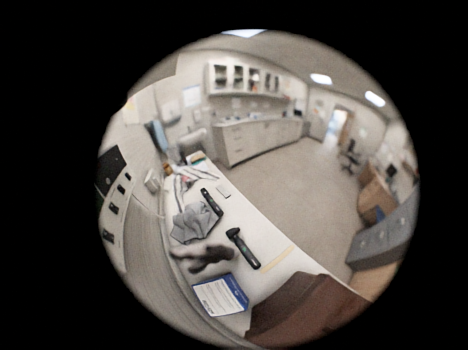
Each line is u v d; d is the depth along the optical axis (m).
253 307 0.125
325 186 1.500
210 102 1.048
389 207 0.429
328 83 1.003
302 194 1.381
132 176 0.111
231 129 1.240
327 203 1.252
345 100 1.256
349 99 1.086
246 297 0.153
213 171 0.549
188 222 0.273
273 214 1.172
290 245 0.280
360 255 0.438
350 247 0.723
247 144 1.651
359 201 1.113
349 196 1.325
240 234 0.311
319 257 0.755
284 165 1.885
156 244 0.171
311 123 3.142
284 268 0.227
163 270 0.119
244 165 1.873
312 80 1.275
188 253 0.077
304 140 3.193
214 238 0.294
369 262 0.273
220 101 1.145
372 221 0.804
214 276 0.201
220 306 0.094
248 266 0.236
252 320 0.063
